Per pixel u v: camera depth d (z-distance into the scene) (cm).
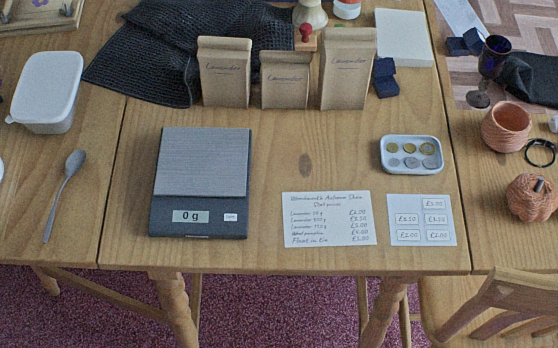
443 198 109.2
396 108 120.6
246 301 176.9
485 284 89.0
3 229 101.8
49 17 127.4
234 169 106.8
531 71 124.5
